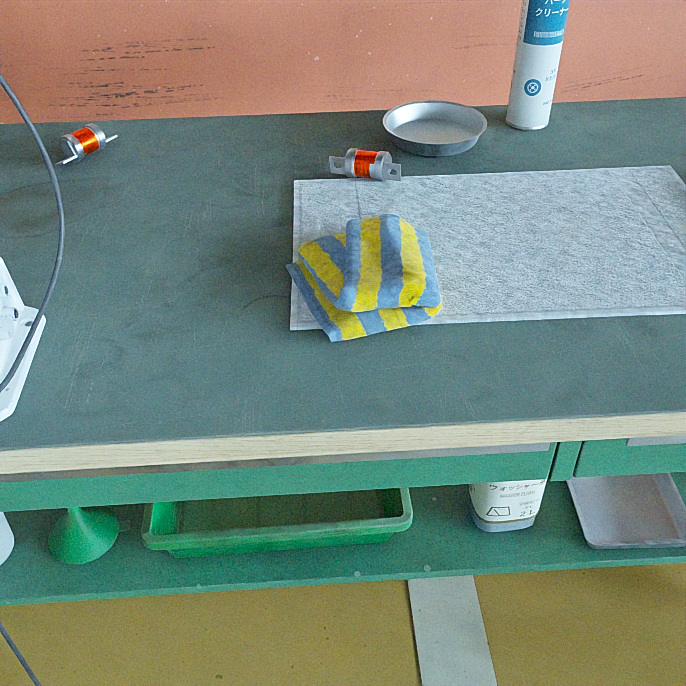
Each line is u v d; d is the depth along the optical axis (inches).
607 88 91.32
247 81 87.91
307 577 47.80
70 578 48.04
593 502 51.93
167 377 27.73
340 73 87.97
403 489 48.28
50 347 29.17
